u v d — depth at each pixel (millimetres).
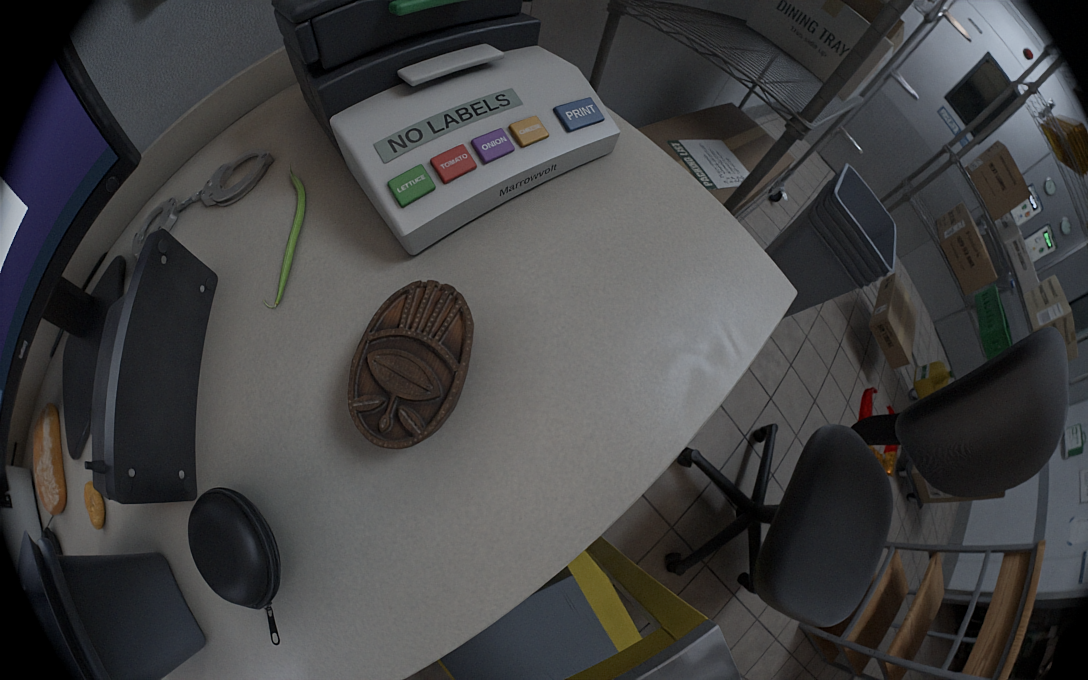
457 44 174
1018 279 352
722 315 230
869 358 1284
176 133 147
